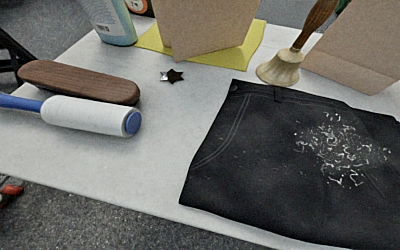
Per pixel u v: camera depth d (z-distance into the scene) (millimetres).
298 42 254
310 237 174
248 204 183
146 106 276
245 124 248
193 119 269
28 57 609
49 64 257
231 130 245
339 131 235
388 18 231
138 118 237
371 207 186
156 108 275
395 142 245
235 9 268
